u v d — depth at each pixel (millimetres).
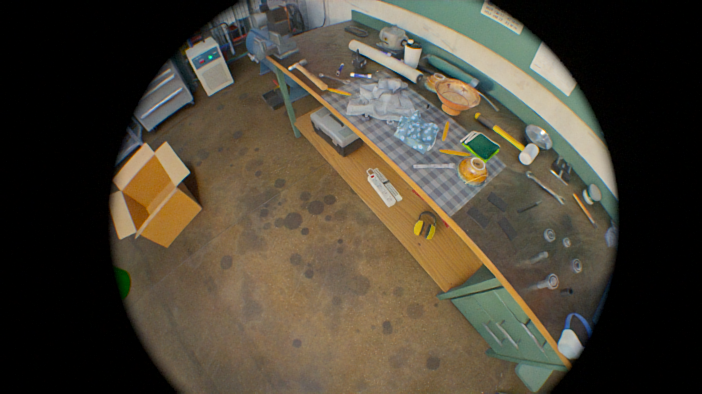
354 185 1571
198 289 1428
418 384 1232
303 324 1376
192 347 1256
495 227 708
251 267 1511
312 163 1859
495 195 751
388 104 890
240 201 1713
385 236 1621
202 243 1567
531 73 740
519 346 866
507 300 776
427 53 1124
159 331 1270
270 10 1414
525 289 625
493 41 777
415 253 1390
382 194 1499
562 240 692
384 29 1067
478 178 736
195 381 1156
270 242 1587
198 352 1247
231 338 1311
